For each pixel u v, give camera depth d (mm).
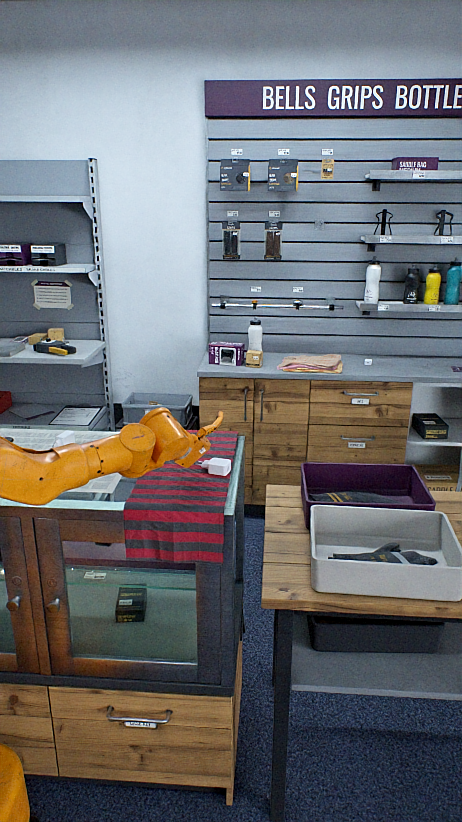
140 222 3219
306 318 3296
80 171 3122
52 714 1628
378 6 2810
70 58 2976
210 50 2921
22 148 3135
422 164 2867
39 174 3142
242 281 3253
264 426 3085
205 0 2851
